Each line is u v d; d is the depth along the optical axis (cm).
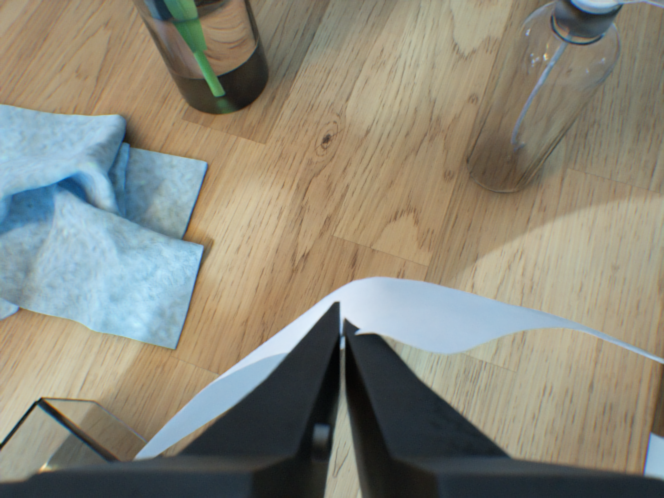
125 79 52.0
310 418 8.0
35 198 47.3
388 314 11.0
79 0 55.7
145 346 43.0
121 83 51.8
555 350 41.0
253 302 43.7
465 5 52.6
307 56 51.7
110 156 45.3
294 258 44.8
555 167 46.2
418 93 49.5
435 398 8.3
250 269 44.7
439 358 41.3
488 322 10.7
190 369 42.2
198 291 44.3
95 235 43.0
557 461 38.4
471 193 45.8
